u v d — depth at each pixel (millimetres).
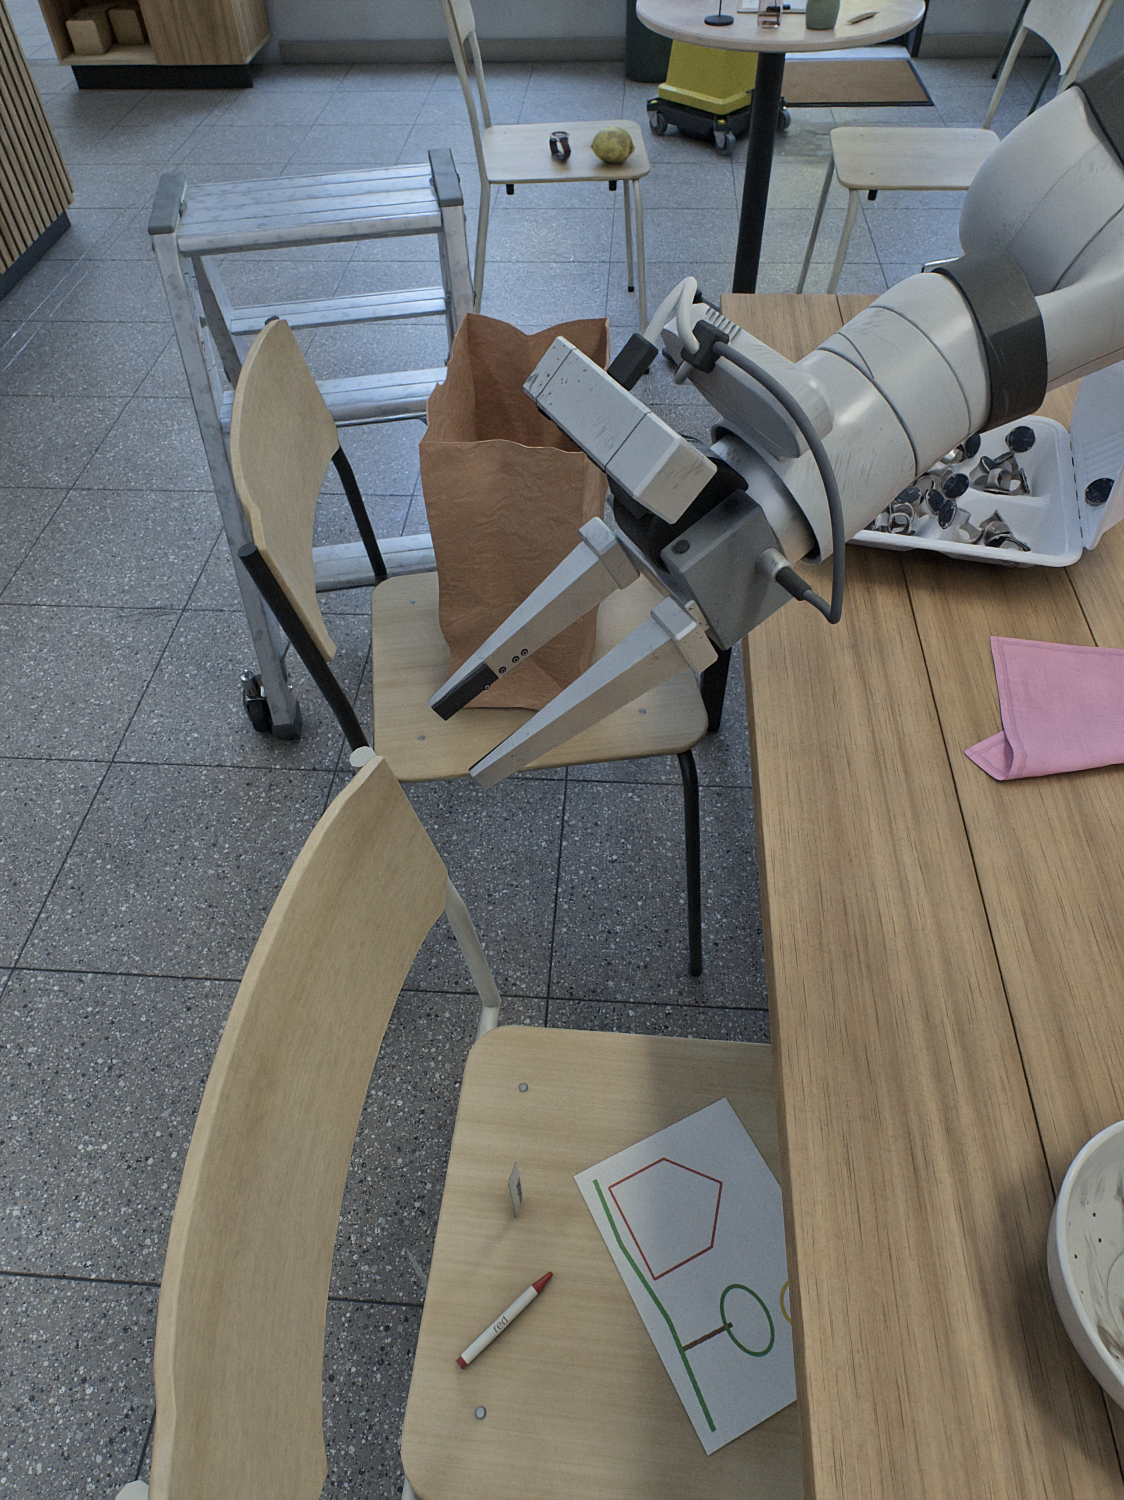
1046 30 2113
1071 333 380
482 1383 720
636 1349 731
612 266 2932
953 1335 483
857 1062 573
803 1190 528
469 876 1541
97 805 1654
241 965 1451
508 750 412
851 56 4168
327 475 2265
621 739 1121
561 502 920
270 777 1683
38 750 1738
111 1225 1221
